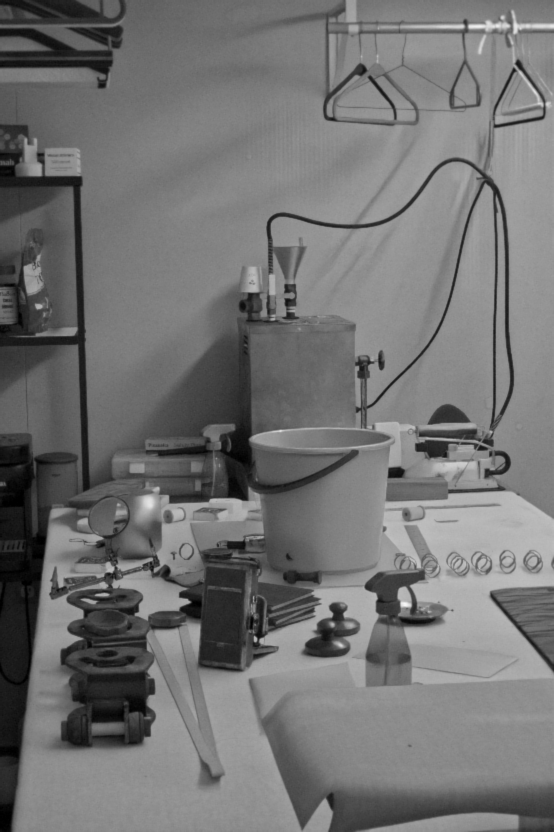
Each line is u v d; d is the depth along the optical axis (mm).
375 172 4128
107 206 4062
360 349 4183
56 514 3666
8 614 4168
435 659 2455
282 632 2628
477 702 1687
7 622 4170
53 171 3745
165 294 4107
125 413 4135
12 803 3959
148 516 3156
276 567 3062
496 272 3929
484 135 4148
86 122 4029
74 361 4103
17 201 4035
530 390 4249
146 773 1987
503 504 3698
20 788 1949
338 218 4133
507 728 1607
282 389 3814
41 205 4043
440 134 4135
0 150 3875
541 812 1482
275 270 4131
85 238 4066
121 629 2302
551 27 3817
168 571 3080
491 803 1455
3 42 3342
